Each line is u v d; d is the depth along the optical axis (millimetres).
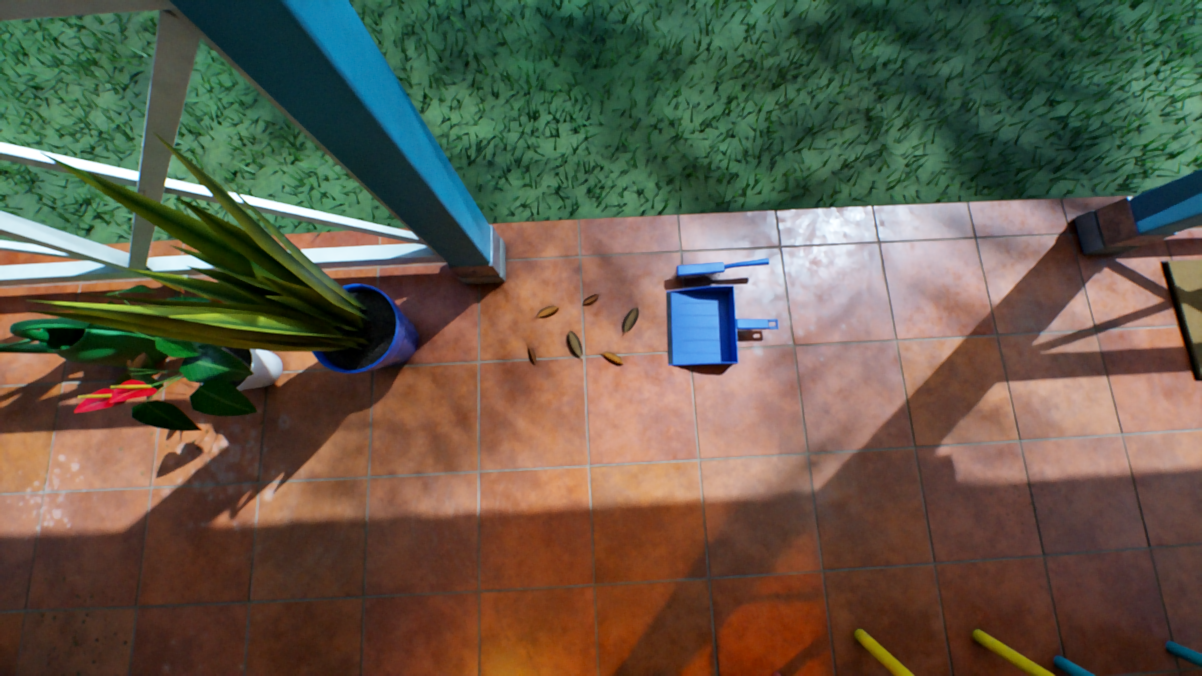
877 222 1366
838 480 1221
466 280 1280
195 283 759
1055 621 1157
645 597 1165
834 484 1219
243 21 433
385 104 614
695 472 1225
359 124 596
